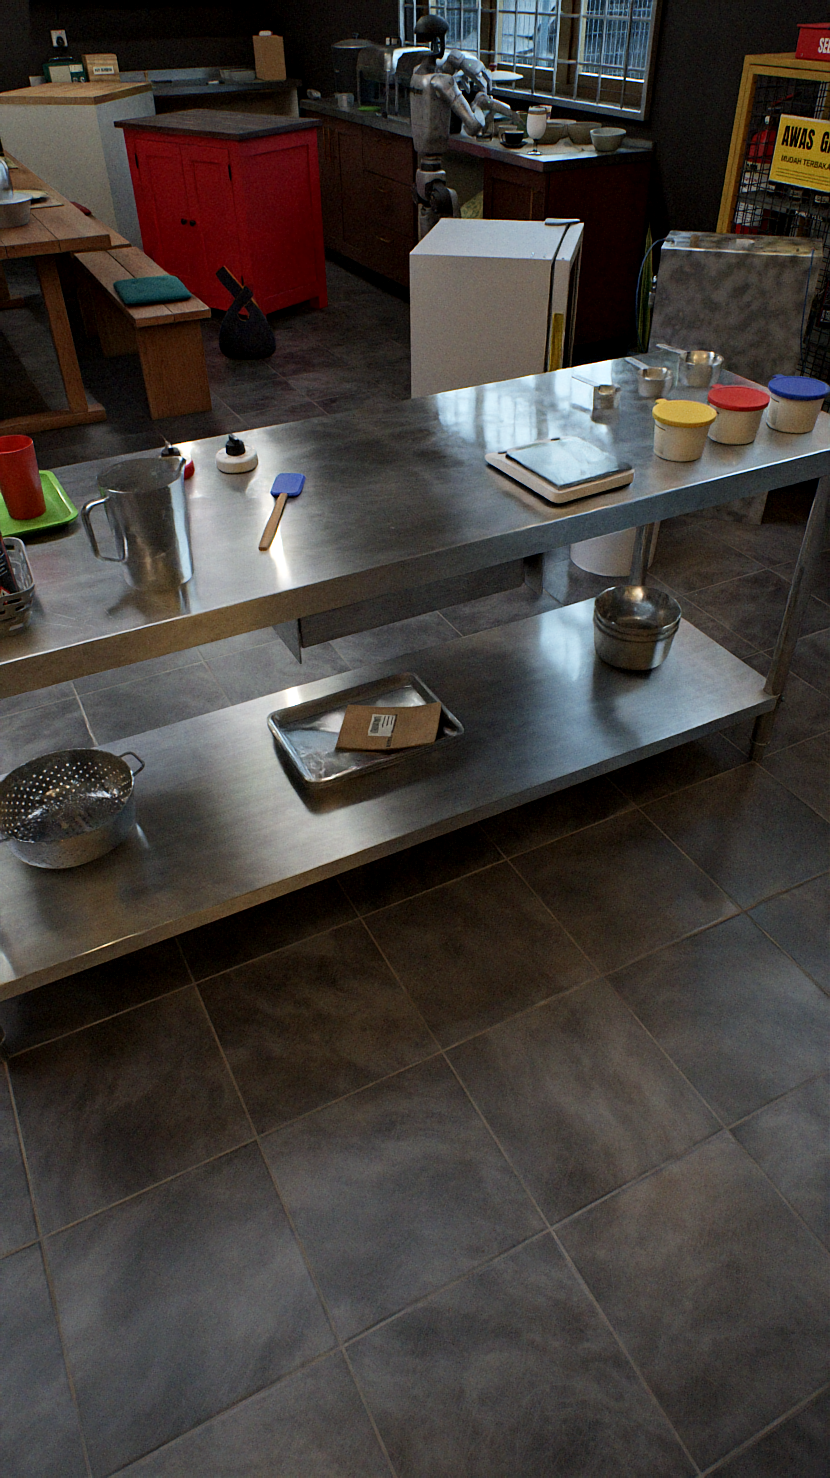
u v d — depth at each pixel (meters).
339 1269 1.418
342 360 4.640
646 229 4.269
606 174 4.057
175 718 2.456
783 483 1.741
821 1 3.229
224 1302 1.385
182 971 1.840
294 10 6.654
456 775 1.970
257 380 4.432
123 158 5.693
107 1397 1.295
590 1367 1.316
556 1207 1.485
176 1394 1.296
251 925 1.926
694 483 1.640
